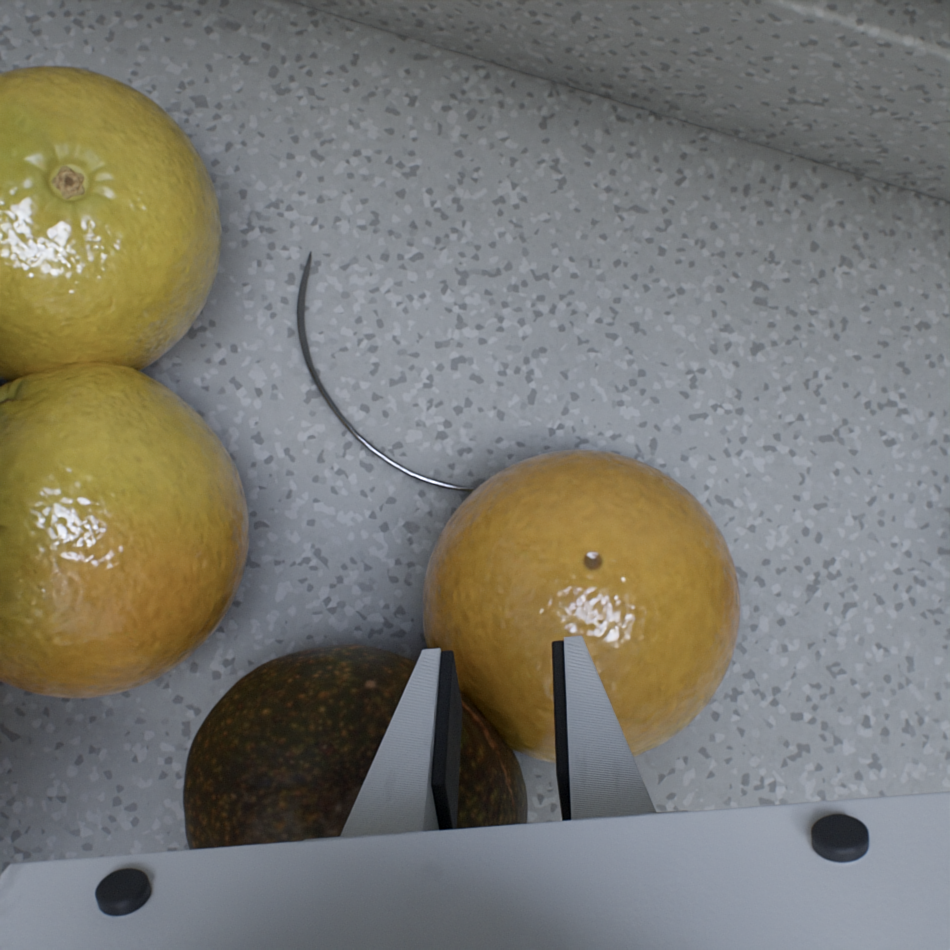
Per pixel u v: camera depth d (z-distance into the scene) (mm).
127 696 387
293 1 436
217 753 316
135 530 323
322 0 432
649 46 416
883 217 454
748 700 414
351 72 436
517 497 352
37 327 342
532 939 155
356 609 402
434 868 166
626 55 423
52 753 381
